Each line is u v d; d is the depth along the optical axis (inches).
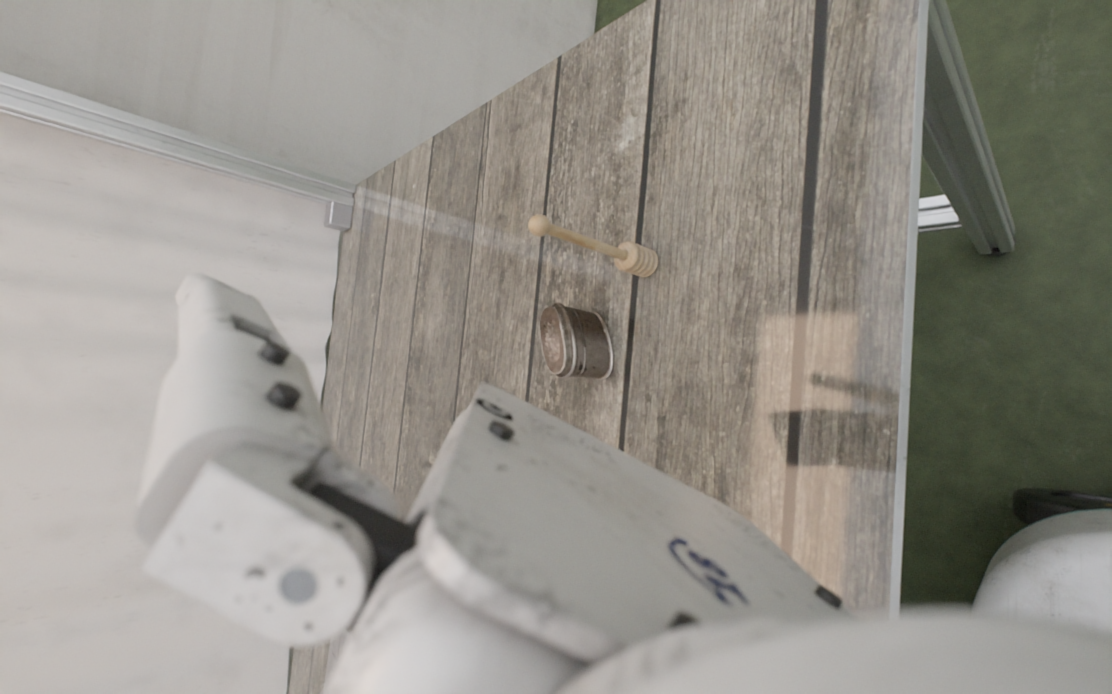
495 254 18.93
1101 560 15.73
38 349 24.27
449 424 20.18
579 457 3.57
